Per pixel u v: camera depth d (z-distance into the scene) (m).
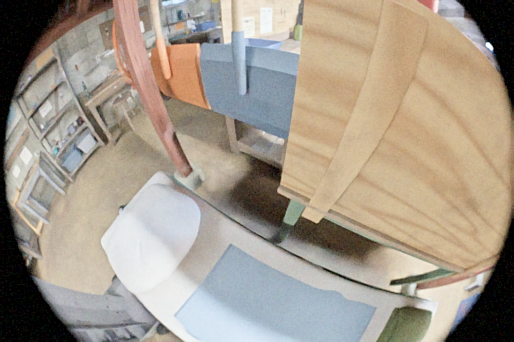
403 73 0.134
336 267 0.948
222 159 1.538
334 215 0.440
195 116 1.956
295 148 0.366
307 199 0.473
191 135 1.744
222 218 0.699
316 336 0.371
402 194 0.268
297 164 0.399
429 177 0.202
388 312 0.370
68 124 1.177
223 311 0.458
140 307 0.601
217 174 1.437
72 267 0.642
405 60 0.121
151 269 0.453
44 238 0.632
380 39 0.124
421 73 0.123
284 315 0.450
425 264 0.785
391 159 0.241
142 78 0.615
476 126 0.086
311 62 0.214
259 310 0.467
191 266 0.570
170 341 0.537
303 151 0.359
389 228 0.358
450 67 0.083
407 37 0.099
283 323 0.427
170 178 0.826
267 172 1.451
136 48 0.494
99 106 1.604
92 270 0.731
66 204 1.077
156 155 1.574
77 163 1.339
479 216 0.118
